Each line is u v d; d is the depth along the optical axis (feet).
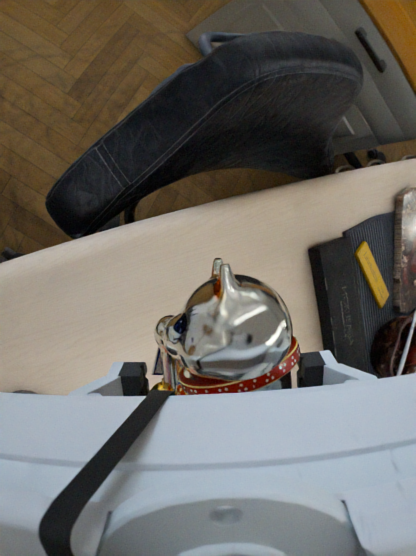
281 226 1.790
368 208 2.171
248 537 0.237
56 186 1.616
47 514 0.214
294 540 0.238
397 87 3.858
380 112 4.298
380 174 2.251
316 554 0.244
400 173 2.391
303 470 0.311
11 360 1.179
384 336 2.096
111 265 1.366
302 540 0.239
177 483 0.244
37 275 1.225
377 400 0.385
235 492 0.229
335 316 1.901
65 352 1.282
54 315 1.260
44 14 3.894
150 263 1.447
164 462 0.325
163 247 1.473
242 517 0.232
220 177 5.411
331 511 0.233
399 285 2.276
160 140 1.508
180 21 4.952
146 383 0.599
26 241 4.056
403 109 4.045
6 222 3.921
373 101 4.234
